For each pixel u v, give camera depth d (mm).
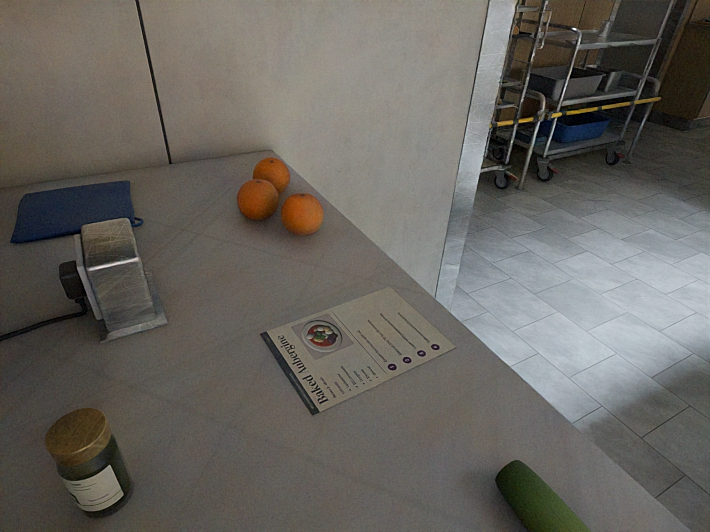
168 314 614
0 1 774
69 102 893
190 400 498
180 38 928
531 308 2122
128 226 599
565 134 3451
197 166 1040
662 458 1497
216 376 527
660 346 1941
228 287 668
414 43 1194
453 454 456
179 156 1048
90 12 838
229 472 431
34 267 691
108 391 504
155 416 479
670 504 1370
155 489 415
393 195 1434
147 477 424
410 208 1500
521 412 502
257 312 624
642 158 3872
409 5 1133
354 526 394
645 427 1595
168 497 409
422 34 1191
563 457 458
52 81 863
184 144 1040
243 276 693
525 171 3171
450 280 1813
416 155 1395
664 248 2629
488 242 2611
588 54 3687
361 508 407
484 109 1428
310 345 572
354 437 467
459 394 519
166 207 868
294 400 503
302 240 787
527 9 2586
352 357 558
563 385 1739
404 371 542
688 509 1360
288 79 1080
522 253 2525
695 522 1329
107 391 504
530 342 1930
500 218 2864
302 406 497
